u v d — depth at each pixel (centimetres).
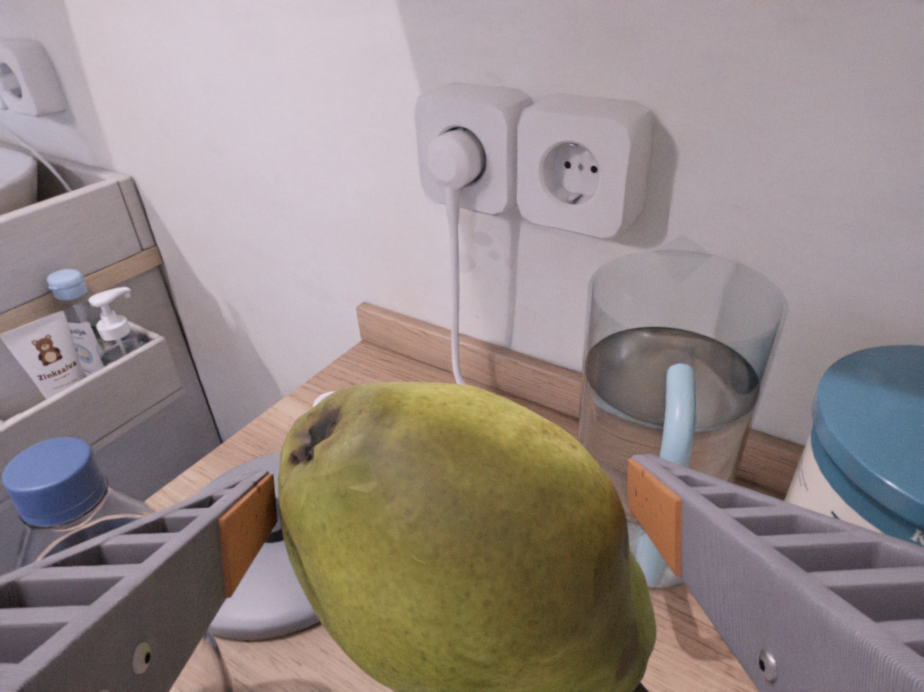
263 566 40.8
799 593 6.3
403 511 9.5
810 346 41.2
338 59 50.7
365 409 10.5
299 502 10.2
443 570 9.2
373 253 60.0
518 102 42.0
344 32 49.0
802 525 8.5
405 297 60.7
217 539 9.3
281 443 52.9
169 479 95.8
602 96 40.5
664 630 37.9
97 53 68.3
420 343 60.4
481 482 9.7
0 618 6.3
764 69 34.8
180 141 68.0
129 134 72.8
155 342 73.0
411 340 60.9
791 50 33.6
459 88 44.2
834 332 39.9
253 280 73.8
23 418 62.7
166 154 70.7
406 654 9.8
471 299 56.0
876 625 5.5
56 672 5.5
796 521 8.6
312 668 36.8
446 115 43.5
